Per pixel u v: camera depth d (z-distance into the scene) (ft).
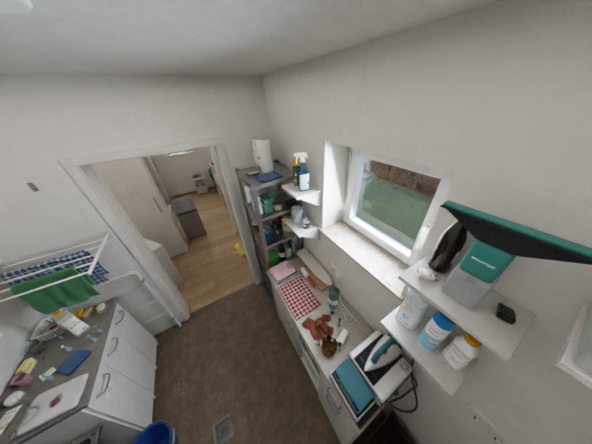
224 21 1.477
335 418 4.300
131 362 5.102
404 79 2.104
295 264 6.072
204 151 17.064
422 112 2.054
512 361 2.077
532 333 1.848
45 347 4.290
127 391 4.609
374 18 1.580
